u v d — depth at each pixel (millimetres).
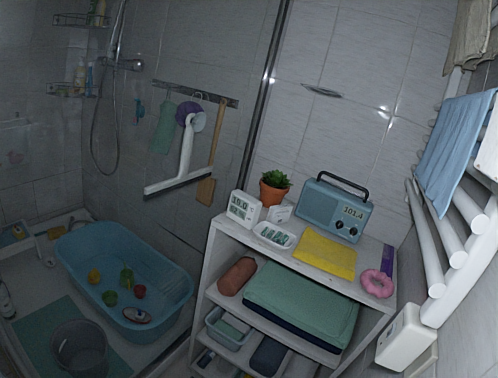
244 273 749
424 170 416
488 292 197
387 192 665
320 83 685
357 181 702
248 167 837
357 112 656
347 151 697
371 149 661
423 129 577
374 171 671
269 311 644
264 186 706
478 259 184
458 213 372
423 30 507
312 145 744
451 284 204
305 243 593
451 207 414
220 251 704
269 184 729
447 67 423
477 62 320
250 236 590
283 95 749
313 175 765
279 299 635
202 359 919
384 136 636
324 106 697
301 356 734
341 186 730
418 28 512
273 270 732
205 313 805
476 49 261
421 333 222
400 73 571
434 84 533
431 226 489
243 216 611
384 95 608
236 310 675
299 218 722
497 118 111
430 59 521
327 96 686
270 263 759
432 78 532
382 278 507
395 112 605
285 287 683
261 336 870
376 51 586
